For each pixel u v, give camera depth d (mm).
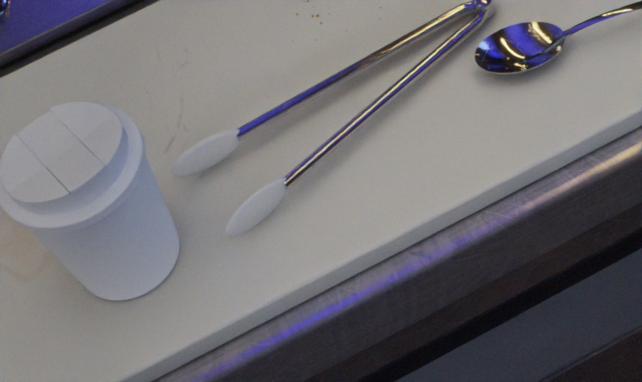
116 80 942
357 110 900
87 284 824
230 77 930
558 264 954
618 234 965
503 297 949
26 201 745
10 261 866
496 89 896
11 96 946
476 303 937
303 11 956
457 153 871
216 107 917
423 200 854
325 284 841
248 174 882
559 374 1074
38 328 835
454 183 858
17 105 941
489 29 926
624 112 873
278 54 936
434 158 871
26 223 753
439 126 885
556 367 1069
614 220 948
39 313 841
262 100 915
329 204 861
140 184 777
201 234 860
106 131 769
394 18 942
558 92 888
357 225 849
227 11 965
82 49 963
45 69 956
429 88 903
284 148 890
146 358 814
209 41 951
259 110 911
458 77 906
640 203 949
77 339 827
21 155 770
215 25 959
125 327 828
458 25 931
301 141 891
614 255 980
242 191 875
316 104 907
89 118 779
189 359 827
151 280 832
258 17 958
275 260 842
